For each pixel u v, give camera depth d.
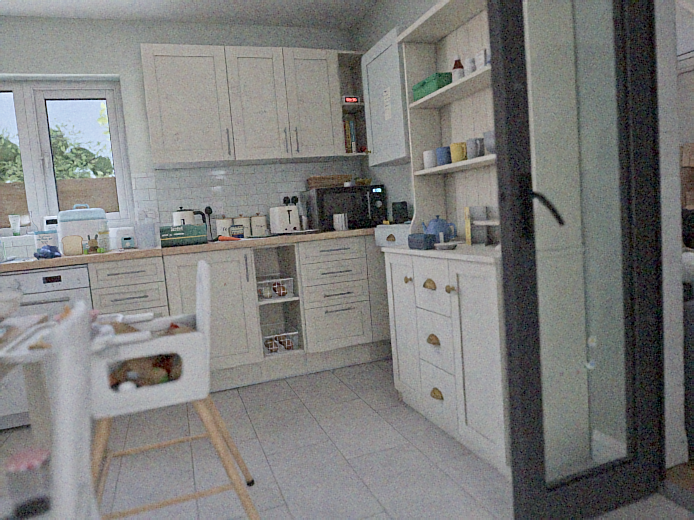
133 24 3.200
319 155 3.338
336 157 3.489
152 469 2.090
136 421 2.633
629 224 1.515
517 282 1.366
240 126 3.149
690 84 4.442
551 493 1.456
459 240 2.560
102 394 1.319
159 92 2.981
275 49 3.195
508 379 1.431
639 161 1.496
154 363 1.488
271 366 3.122
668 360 1.736
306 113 3.298
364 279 3.233
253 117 3.181
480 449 1.958
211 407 1.739
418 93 2.443
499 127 1.347
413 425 2.314
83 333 0.900
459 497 1.711
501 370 1.723
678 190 1.703
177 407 2.792
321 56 3.302
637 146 1.490
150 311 2.780
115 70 3.180
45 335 1.489
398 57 2.585
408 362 2.448
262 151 3.206
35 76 3.080
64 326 0.791
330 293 3.167
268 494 1.831
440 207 2.636
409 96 2.536
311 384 2.996
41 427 1.712
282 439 2.281
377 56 2.832
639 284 1.526
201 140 3.081
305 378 3.117
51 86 3.191
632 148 1.484
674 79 1.667
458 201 2.528
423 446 2.102
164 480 1.991
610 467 1.550
